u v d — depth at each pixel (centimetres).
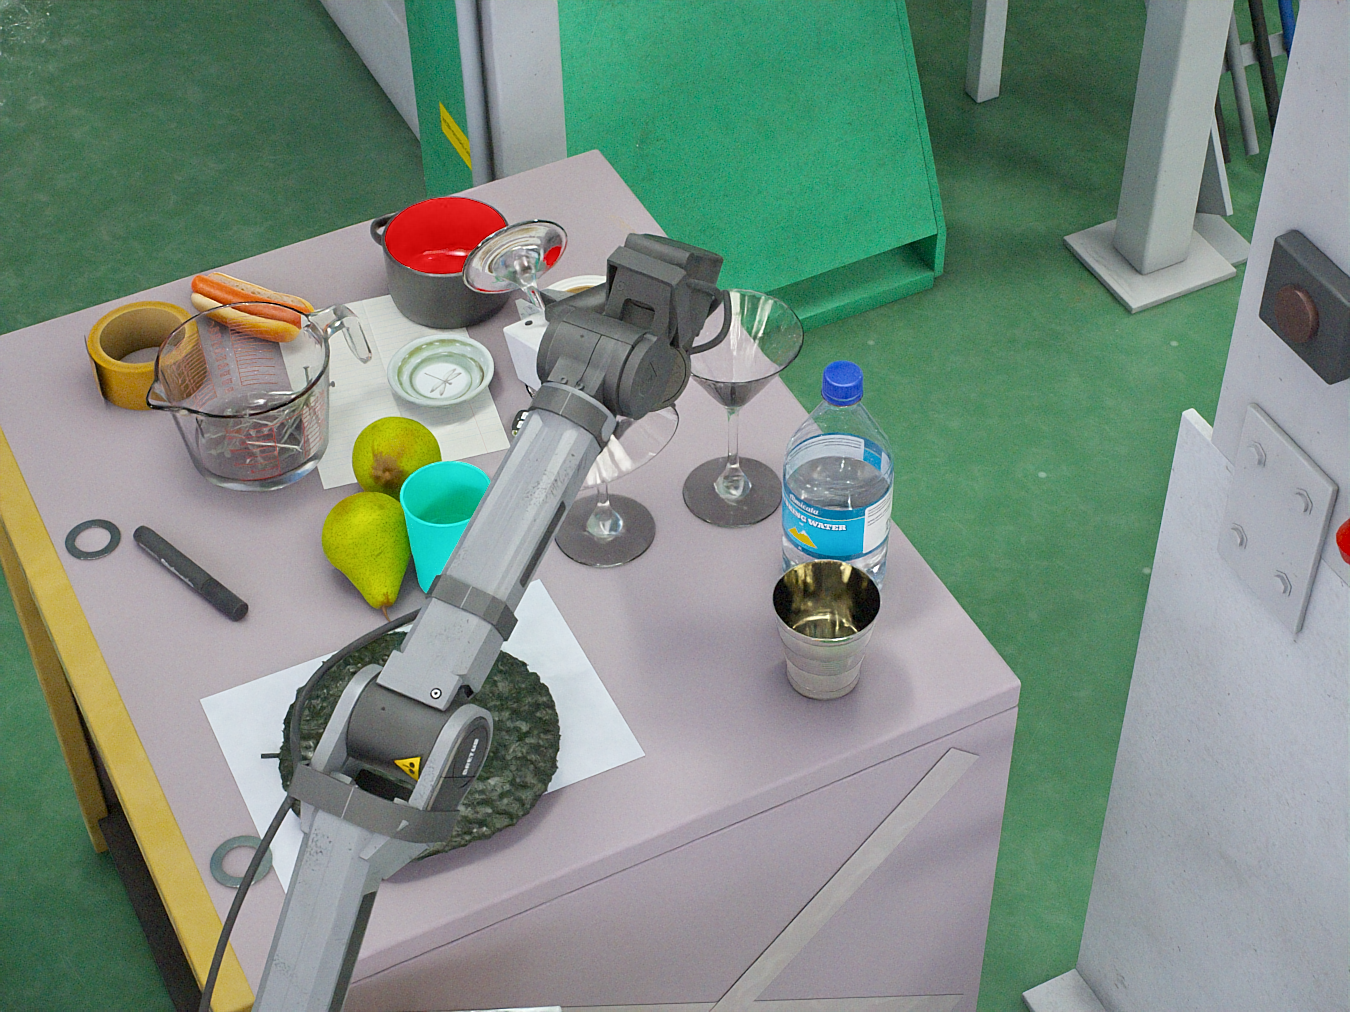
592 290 169.4
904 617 195.9
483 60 265.7
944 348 332.3
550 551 201.5
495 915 178.0
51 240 350.8
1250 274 183.2
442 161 335.2
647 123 312.0
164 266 346.4
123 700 190.5
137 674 192.4
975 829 203.1
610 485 206.9
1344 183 168.5
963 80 376.2
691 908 190.2
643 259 156.8
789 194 323.1
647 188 314.5
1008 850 272.6
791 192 323.1
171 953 254.5
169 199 357.2
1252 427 188.9
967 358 330.8
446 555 192.8
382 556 194.6
